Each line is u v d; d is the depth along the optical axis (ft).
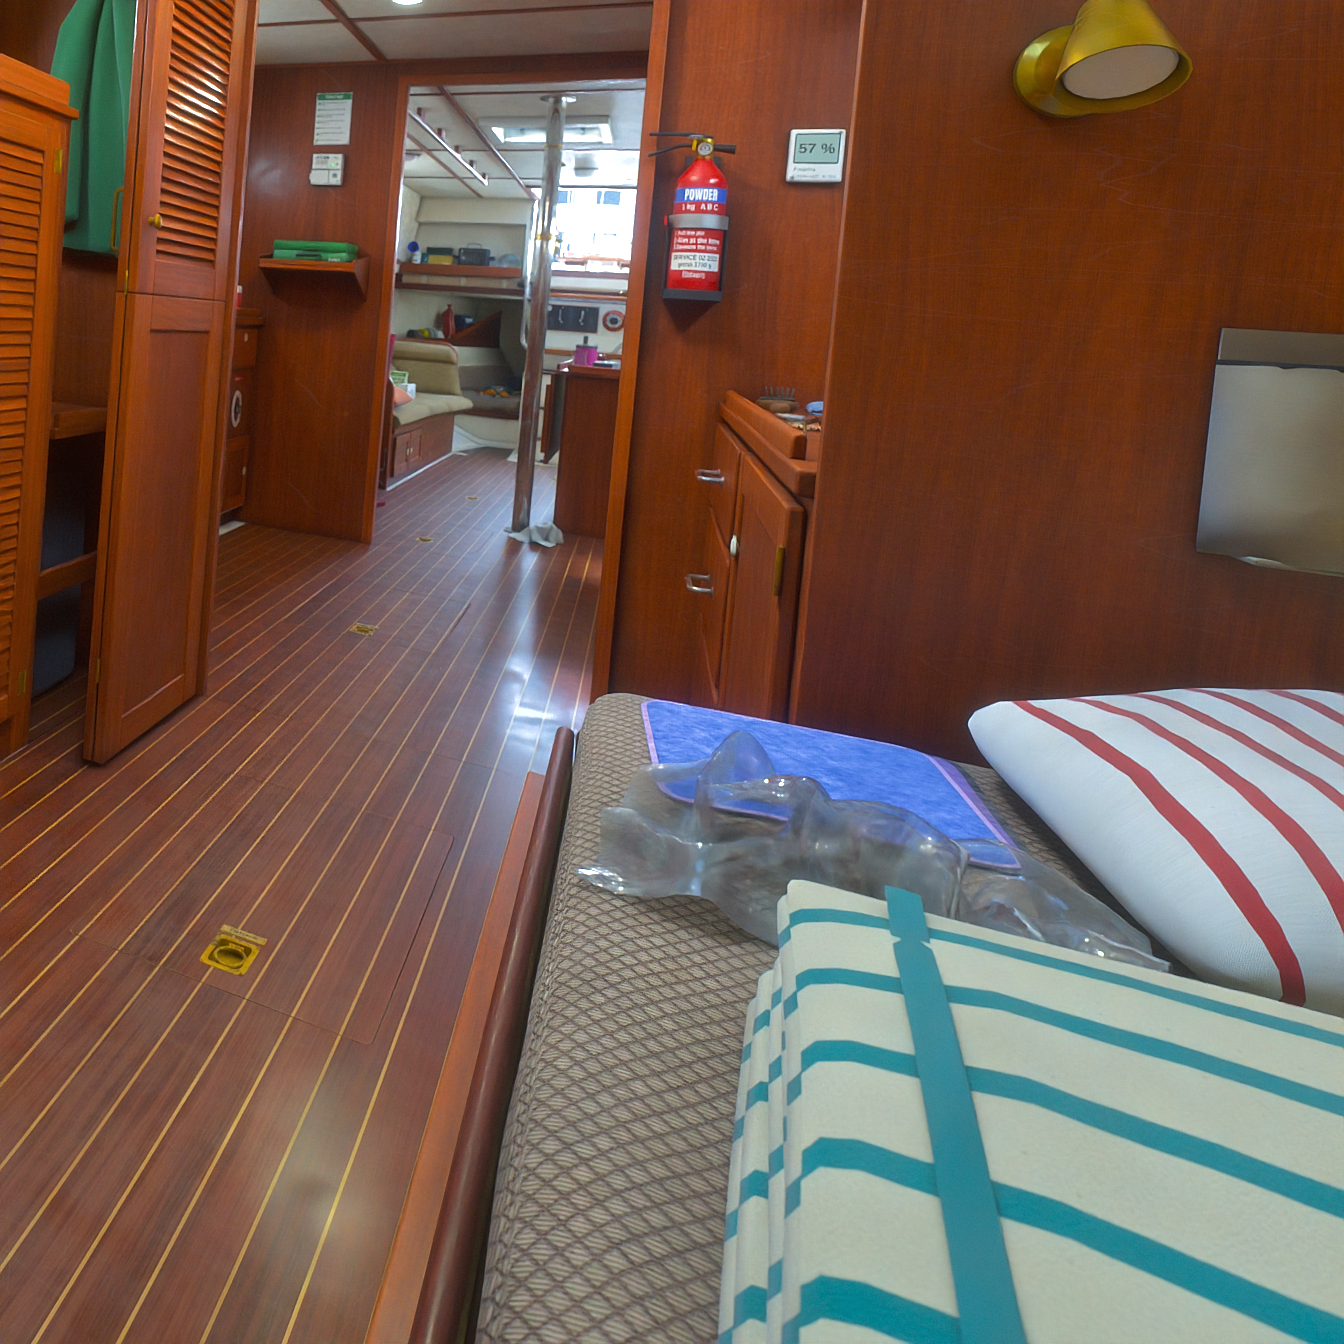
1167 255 2.564
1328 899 1.490
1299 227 2.461
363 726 7.449
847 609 2.856
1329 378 2.300
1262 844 1.595
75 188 7.943
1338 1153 0.935
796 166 6.082
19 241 6.105
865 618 2.838
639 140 17.565
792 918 1.378
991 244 2.716
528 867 2.314
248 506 14.292
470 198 26.883
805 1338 0.785
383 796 6.375
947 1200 0.874
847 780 2.376
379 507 16.246
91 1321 2.965
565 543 14.508
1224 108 2.518
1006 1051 1.050
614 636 6.569
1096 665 2.625
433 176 23.612
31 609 6.639
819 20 6.081
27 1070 3.907
